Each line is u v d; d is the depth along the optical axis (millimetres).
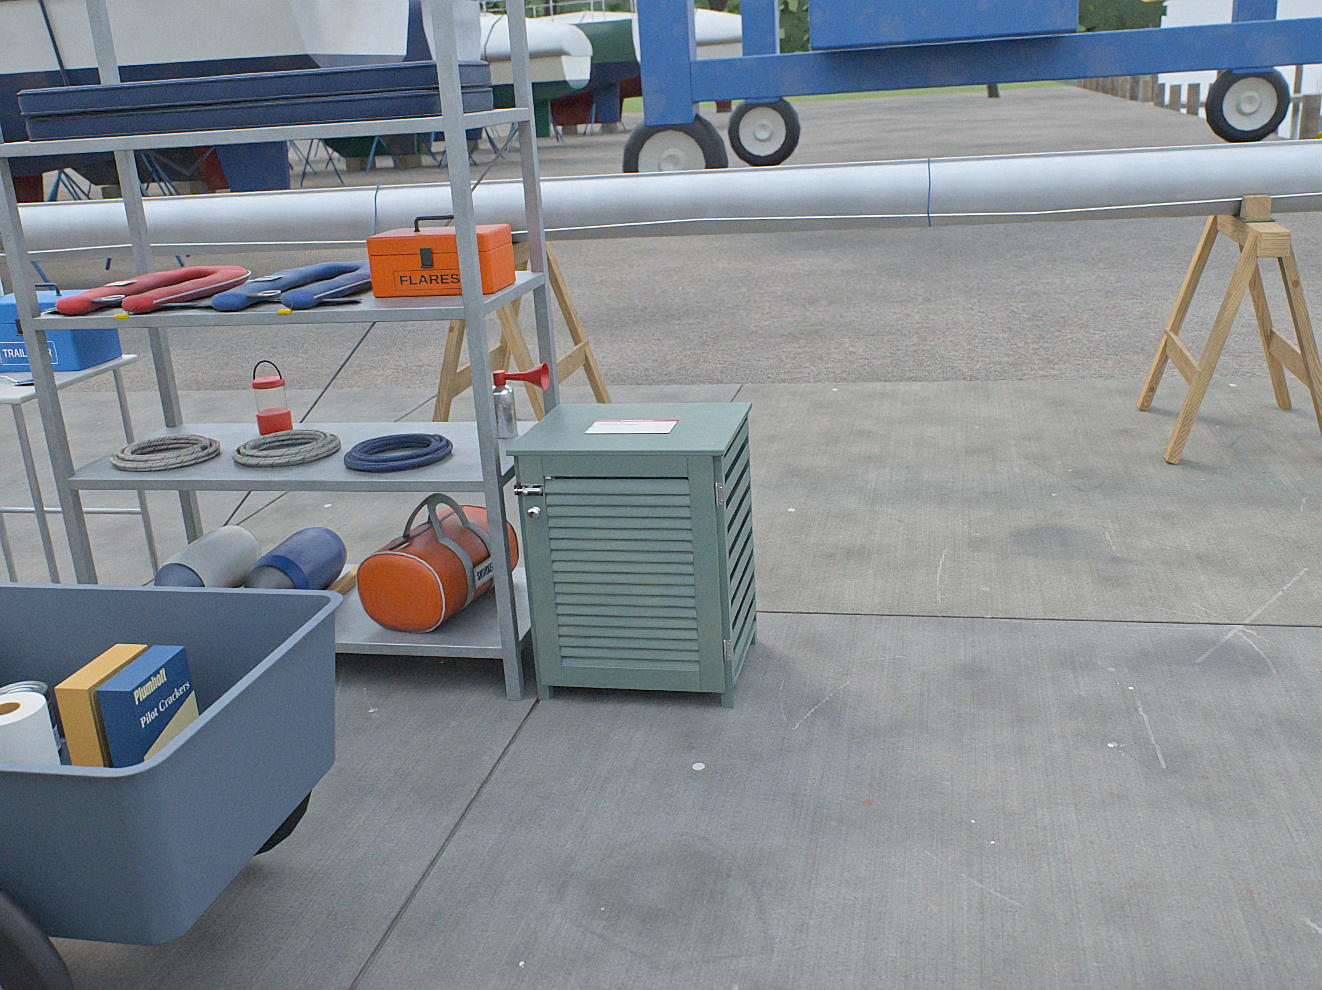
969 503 4289
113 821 1714
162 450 3396
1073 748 2743
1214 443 4754
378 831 2605
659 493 2863
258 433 3506
